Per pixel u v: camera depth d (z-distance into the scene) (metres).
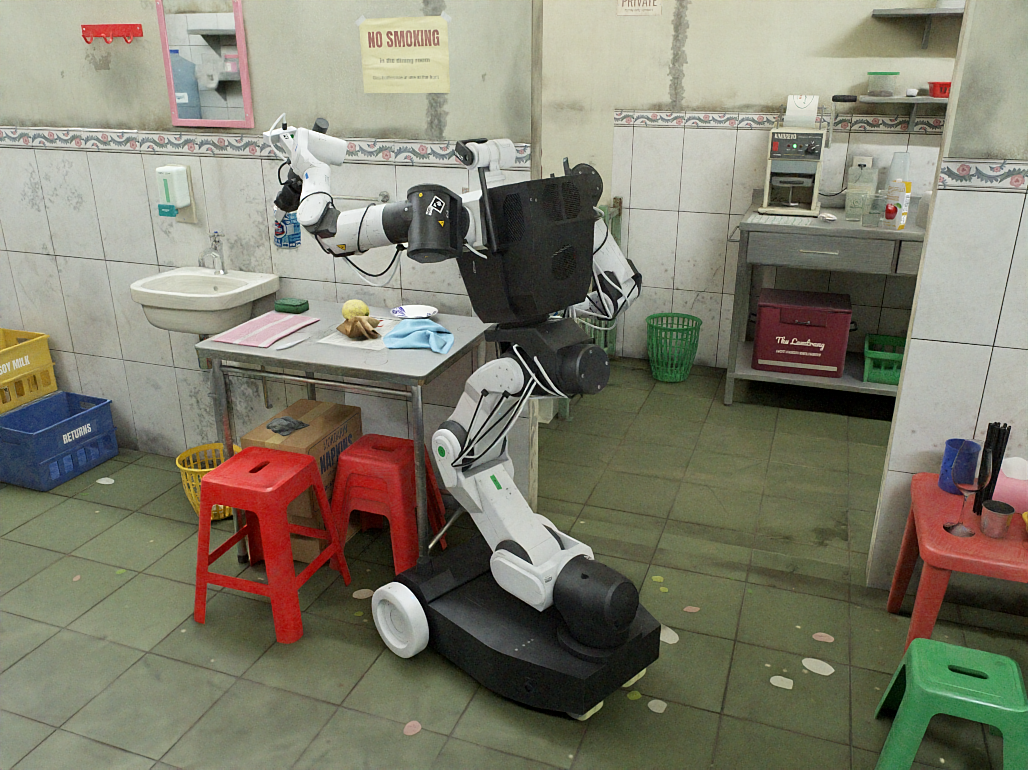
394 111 2.591
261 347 2.411
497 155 1.941
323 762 1.942
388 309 2.783
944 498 2.184
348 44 2.569
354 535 2.868
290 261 2.909
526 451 2.842
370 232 1.832
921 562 2.501
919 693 1.807
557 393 1.924
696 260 4.277
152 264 3.127
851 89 3.780
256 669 2.238
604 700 2.129
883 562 2.542
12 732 2.029
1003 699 1.767
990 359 2.251
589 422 3.761
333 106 2.656
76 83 2.965
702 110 4.025
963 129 2.091
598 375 1.891
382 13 2.499
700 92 4.001
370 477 2.548
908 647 1.963
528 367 1.939
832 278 4.080
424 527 2.407
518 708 2.103
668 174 4.181
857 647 2.321
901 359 3.645
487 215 1.806
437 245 1.765
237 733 2.026
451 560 2.377
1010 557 1.926
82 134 3.031
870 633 2.378
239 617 2.447
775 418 3.802
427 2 2.441
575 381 1.859
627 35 4.027
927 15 3.515
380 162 2.662
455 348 2.408
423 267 2.739
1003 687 1.799
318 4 2.558
